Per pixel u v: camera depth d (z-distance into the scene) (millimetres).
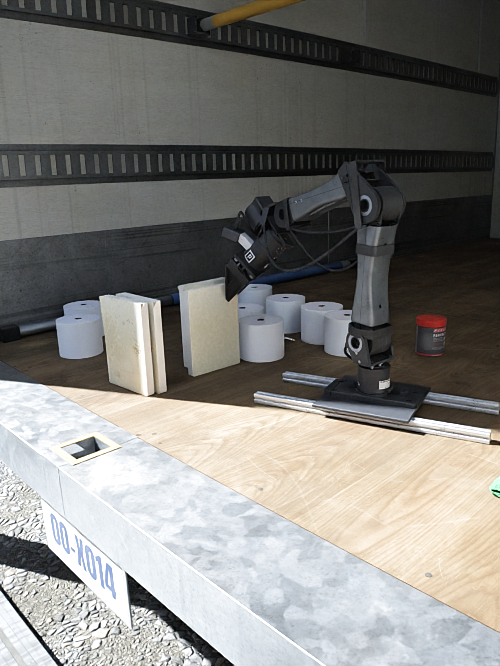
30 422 1140
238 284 1367
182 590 726
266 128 2379
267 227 1329
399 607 621
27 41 1664
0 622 1292
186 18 2022
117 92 1893
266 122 2373
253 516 802
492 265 2835
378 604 627
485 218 3905
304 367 1418
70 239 1868
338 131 2696
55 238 1832
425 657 553
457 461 934
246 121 2298
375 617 608
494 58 3632
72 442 1045
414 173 3205
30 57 1679
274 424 1099
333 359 1471
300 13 2398
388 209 1028
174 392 1279
